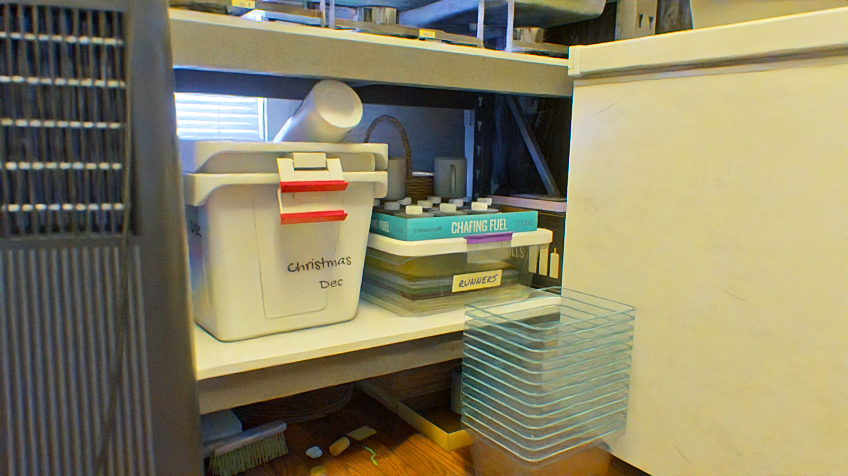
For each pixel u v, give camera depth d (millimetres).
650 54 1090
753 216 972
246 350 1037
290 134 1123
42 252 629
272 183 1021
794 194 919
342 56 1016
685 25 1526
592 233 1243
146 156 654
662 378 1131
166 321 682
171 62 685
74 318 649
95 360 661
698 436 1079
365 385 1577
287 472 1191
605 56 1170
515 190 1991
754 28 938
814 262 903
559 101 1972
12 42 621
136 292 666
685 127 1057
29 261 628
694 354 1074
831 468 904
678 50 1044
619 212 1184
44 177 625
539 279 1505
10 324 630
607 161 1198
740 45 957
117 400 671
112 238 651
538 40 1395
